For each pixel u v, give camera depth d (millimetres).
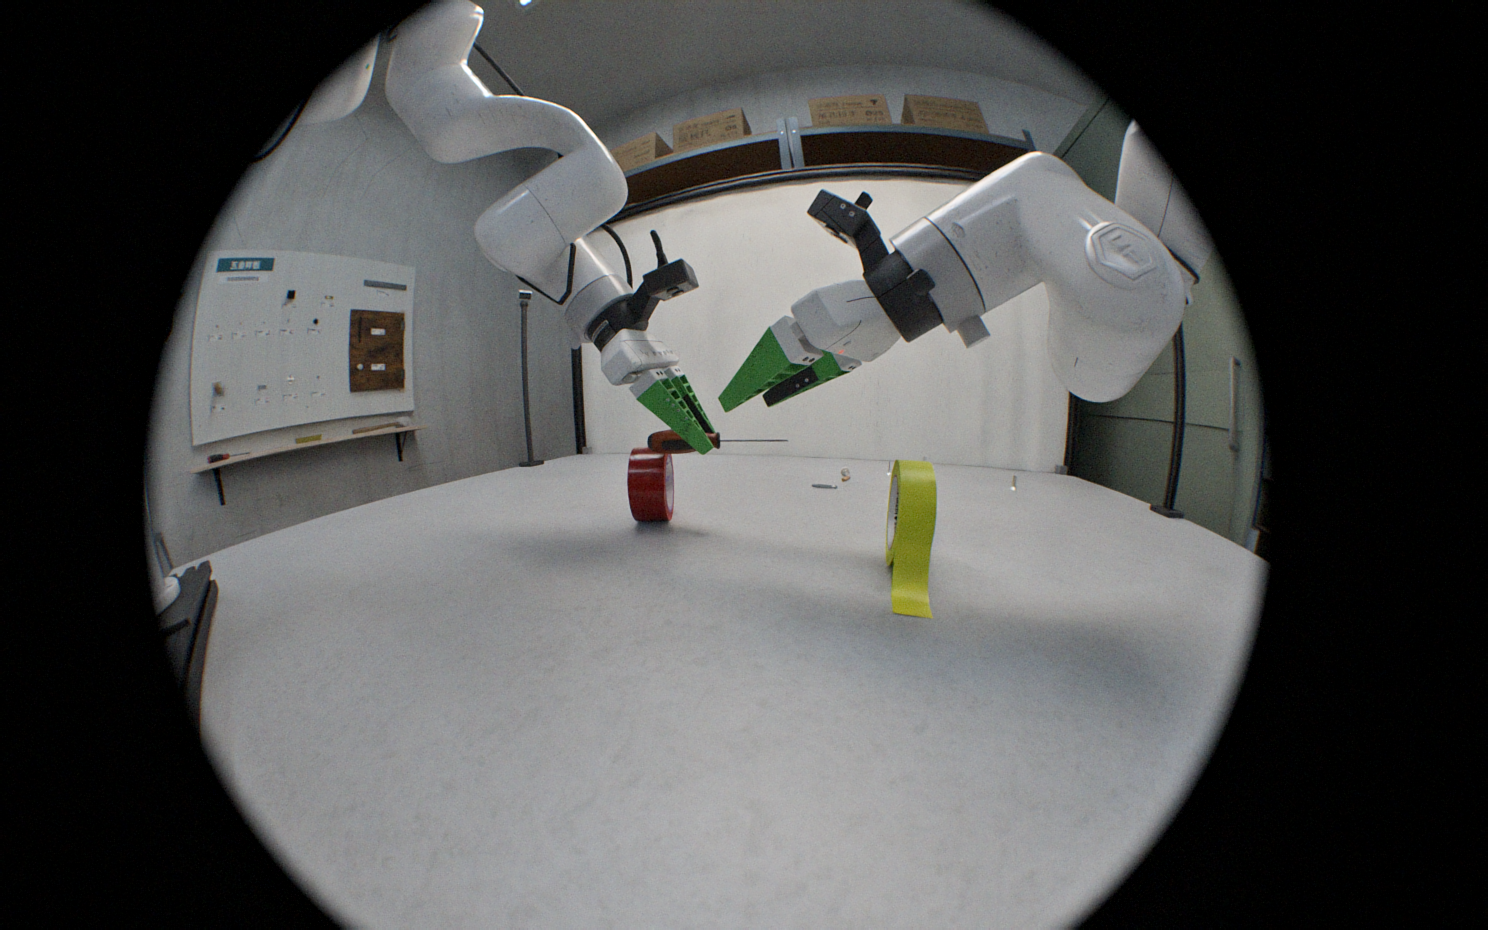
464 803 76
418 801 69
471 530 383
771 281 897
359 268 904
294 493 830
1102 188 371
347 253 832
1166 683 64
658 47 839
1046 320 618
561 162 187
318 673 109
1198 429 292
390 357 1184
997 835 54
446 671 144
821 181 751
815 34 702
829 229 193
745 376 235
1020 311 650
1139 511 327
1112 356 86
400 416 1336
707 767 106
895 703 127
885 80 852
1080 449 865
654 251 993
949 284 144
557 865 63
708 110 1221
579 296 278
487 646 171
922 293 150
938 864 54
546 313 1883
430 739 99
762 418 1011
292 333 691
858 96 716
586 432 1252
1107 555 216
